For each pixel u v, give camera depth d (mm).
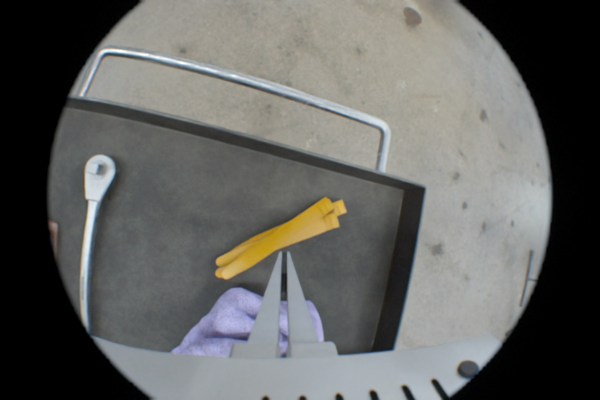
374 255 249
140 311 191
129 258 192
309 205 234
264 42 1036
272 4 1055
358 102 1137
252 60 1018
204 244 209
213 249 210
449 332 1220
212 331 179
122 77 876
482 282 1298
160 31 921
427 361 51
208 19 976
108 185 178
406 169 1186
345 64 1132
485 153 1350
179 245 203
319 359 53
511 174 1415
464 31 1399
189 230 206
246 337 186
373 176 232
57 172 176
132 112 178
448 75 1308
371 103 1155
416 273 1173
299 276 228
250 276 217
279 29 1057
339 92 1115
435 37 1308
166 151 204
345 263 241
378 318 249
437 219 1221
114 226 190
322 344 71
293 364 51
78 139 183
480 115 1360
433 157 1235
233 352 66
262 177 224
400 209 262
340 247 240
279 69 1047
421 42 1272
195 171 210
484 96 1387
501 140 1404
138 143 198
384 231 254
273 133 1026
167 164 204
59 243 174
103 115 192
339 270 239
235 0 1011
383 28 1208
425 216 1202
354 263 243
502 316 1355
